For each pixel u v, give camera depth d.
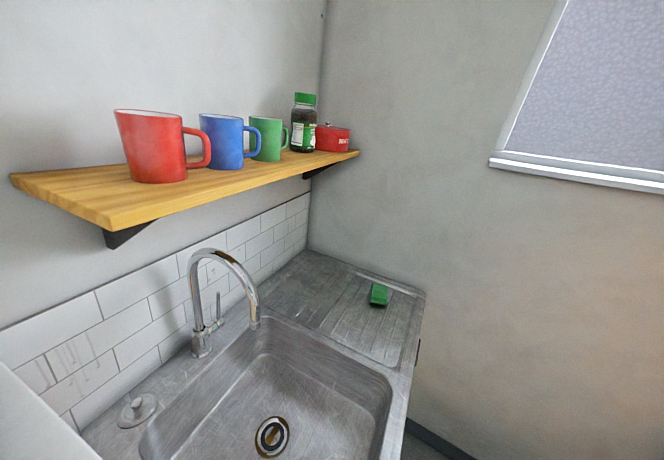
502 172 0.801
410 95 0.842
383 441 0.556
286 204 0.972
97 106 0.400
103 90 0.402
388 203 1.000
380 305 0.948
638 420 0.877
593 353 0.864
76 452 0.213
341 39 0.878
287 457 0.637
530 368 0.971
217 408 0.713
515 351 0.974
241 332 0.759
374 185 1.001
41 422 0.228
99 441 0.508
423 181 0.915
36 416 0.232
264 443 0.656
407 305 0.967
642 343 0.800
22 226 0.369
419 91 0.827
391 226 1.027
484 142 0.796
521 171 0.763
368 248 1.107
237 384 0.776
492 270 0.912
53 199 0.313
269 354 0.876
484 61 0.733
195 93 0.531
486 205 0.851
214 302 0.755
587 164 0.789
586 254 0.781
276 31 0.688
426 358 1.165
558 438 1.017
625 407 0.880
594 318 0.829
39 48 0.340
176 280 0.610
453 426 1.225
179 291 0.628
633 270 0.750
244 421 0.693
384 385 0.694
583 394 0.922
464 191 0.867
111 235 0.439
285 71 0.764
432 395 1.220
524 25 0.678
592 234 0.759
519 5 0.671
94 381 0.512
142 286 0.538
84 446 0.216
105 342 0.506
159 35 0.448
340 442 0.677
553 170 0.747
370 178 0.999
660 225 0.697
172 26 0.462
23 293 0.391
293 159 0.657
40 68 0.344
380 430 0.636
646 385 0.833
